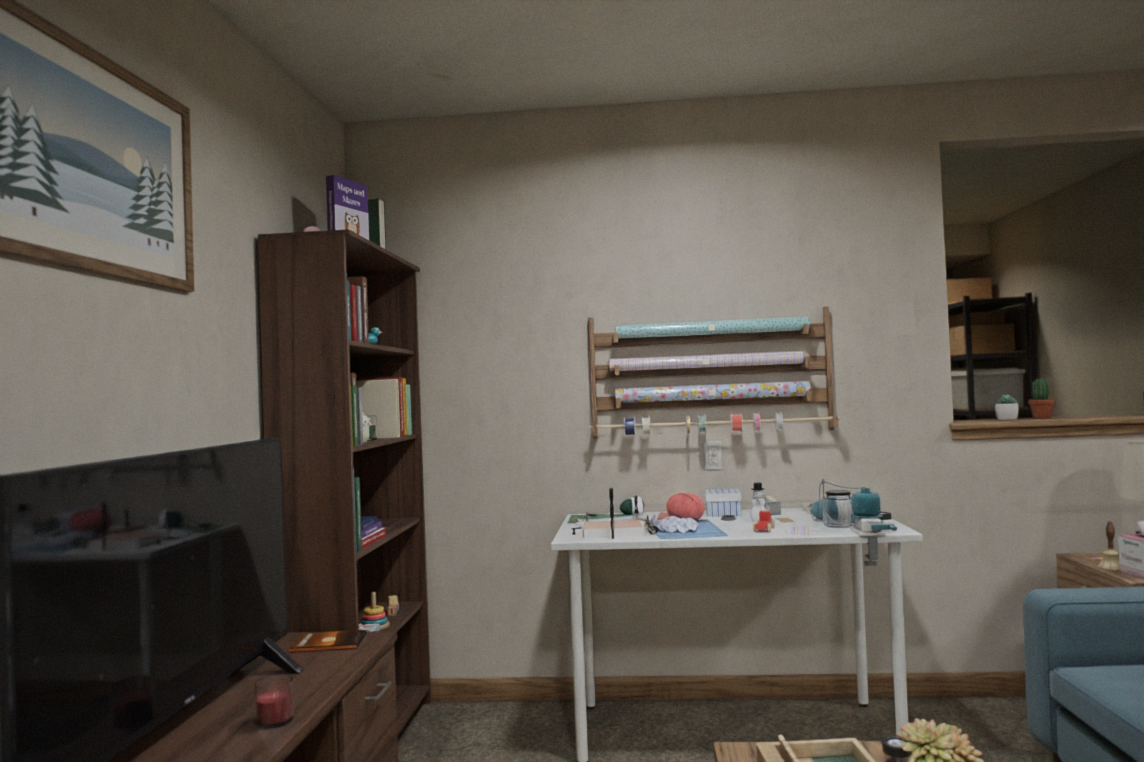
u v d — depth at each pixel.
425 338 3.253
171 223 2.012
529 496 3.207
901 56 2.839
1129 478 2.740
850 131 3.128
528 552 3.203
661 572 3.159
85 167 1.700
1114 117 3.047
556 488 3.198
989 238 6.035
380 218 3.028
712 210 3.167
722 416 3.150
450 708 3.135
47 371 1.580
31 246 1.525
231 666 1.879
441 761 2.682
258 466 2.053
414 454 3.212
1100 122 3.051
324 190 3.059
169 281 1.977
